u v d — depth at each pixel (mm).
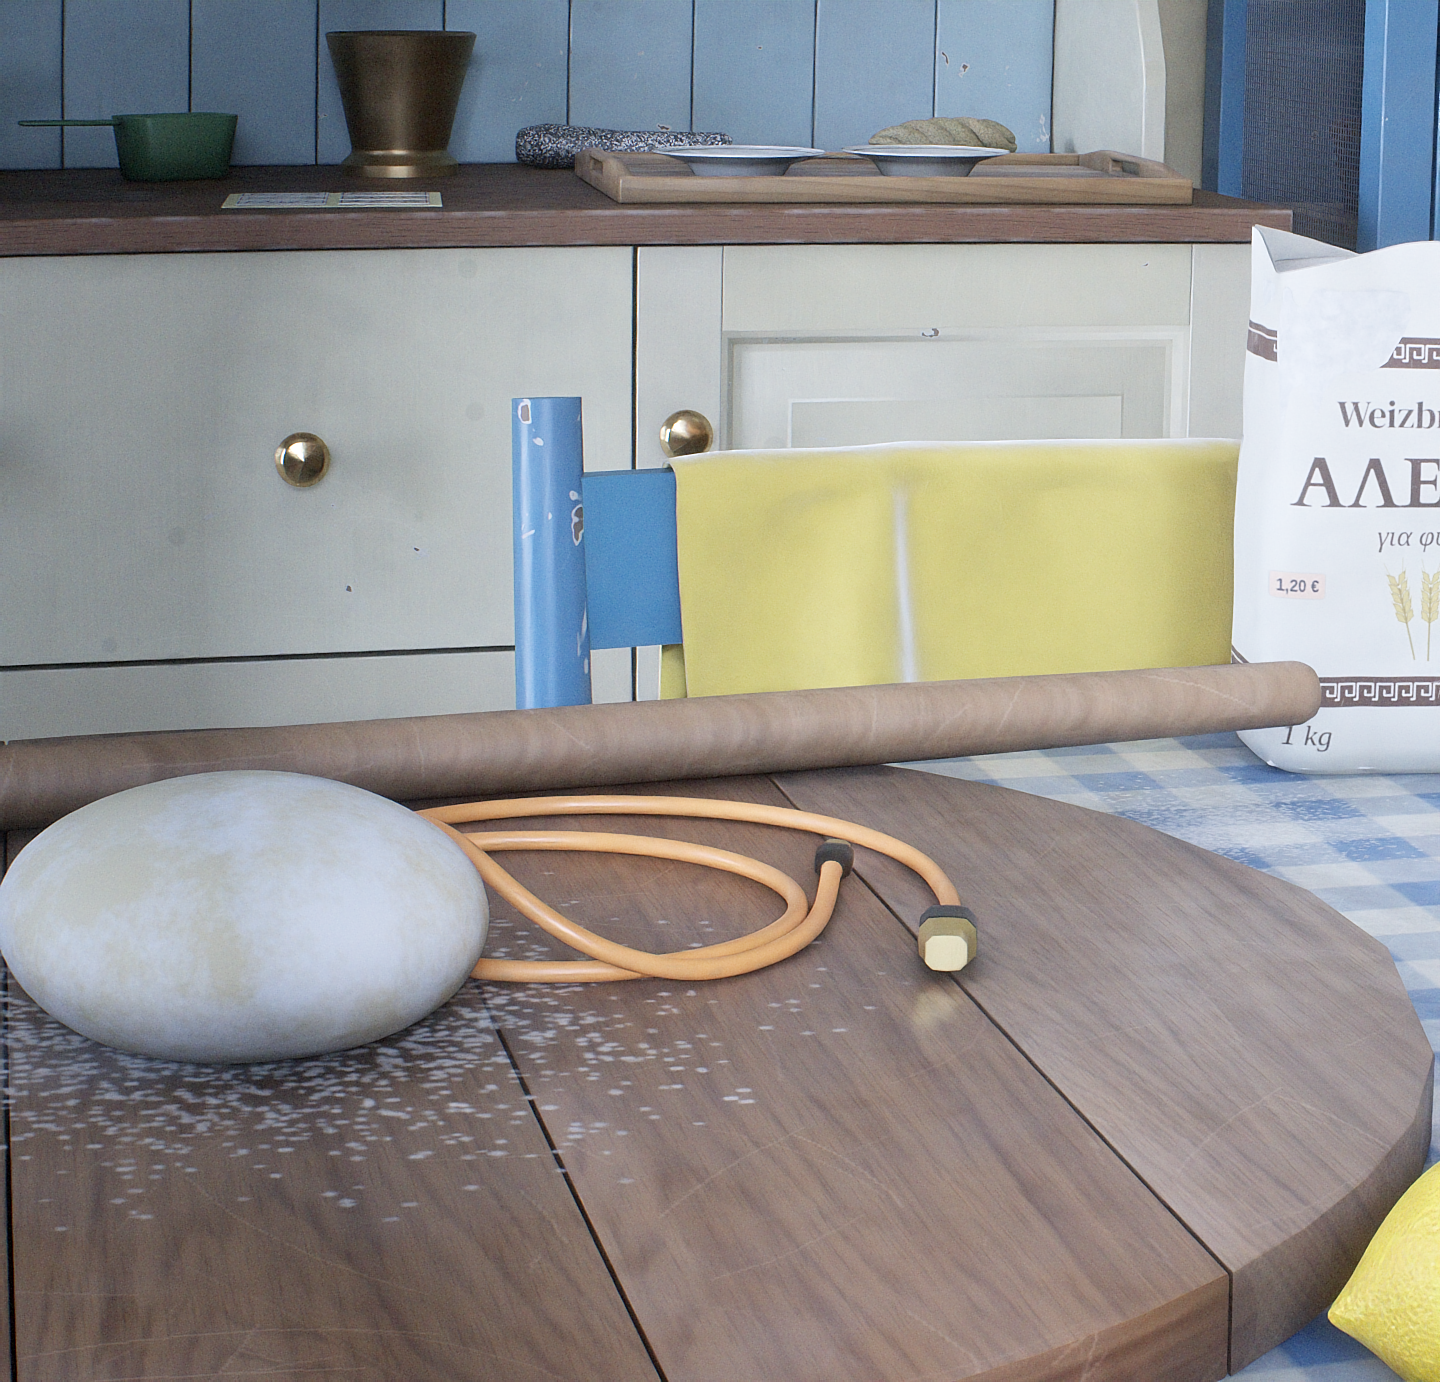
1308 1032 790
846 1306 616
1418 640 1128
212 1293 601
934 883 885
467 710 2146
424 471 2108
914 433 2226
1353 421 1111
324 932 711
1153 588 1335
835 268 2184
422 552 2116
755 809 953
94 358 2015
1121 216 2237
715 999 794
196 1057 712
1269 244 1161
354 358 2077
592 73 2541
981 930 861
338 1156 676
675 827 947
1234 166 2722
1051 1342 605
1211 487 1338
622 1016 777
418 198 2148
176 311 2029
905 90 2636
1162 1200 680
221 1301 598
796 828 950
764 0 2580
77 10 2385
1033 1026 786
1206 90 2737
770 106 2598
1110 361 2273
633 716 986
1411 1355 613
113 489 2034
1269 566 1122
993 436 2247
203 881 708
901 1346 599
